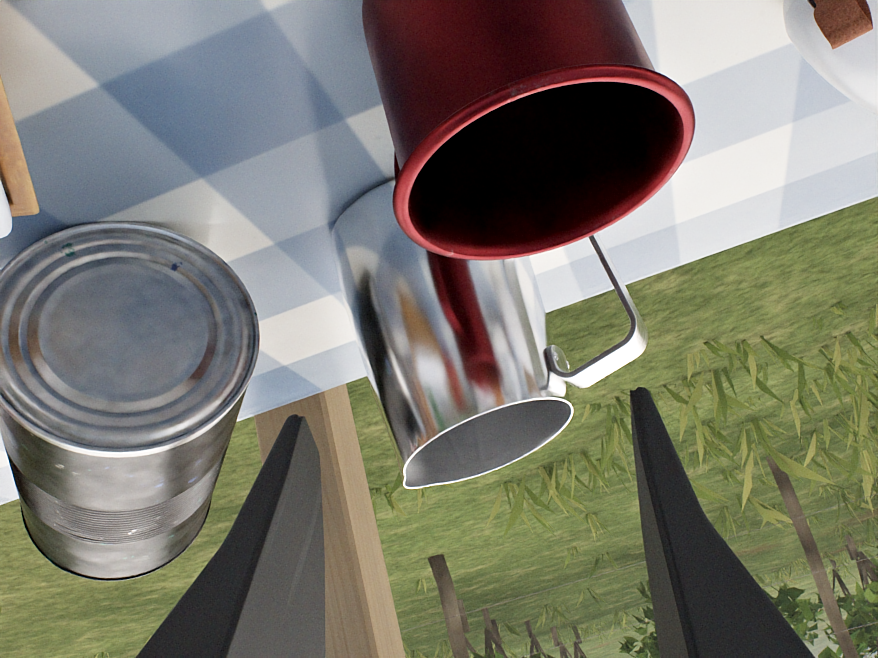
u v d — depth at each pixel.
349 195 0.369
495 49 0.220
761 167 0.436
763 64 0.358
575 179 0.288
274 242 0.388
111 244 0.341
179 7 0.260
